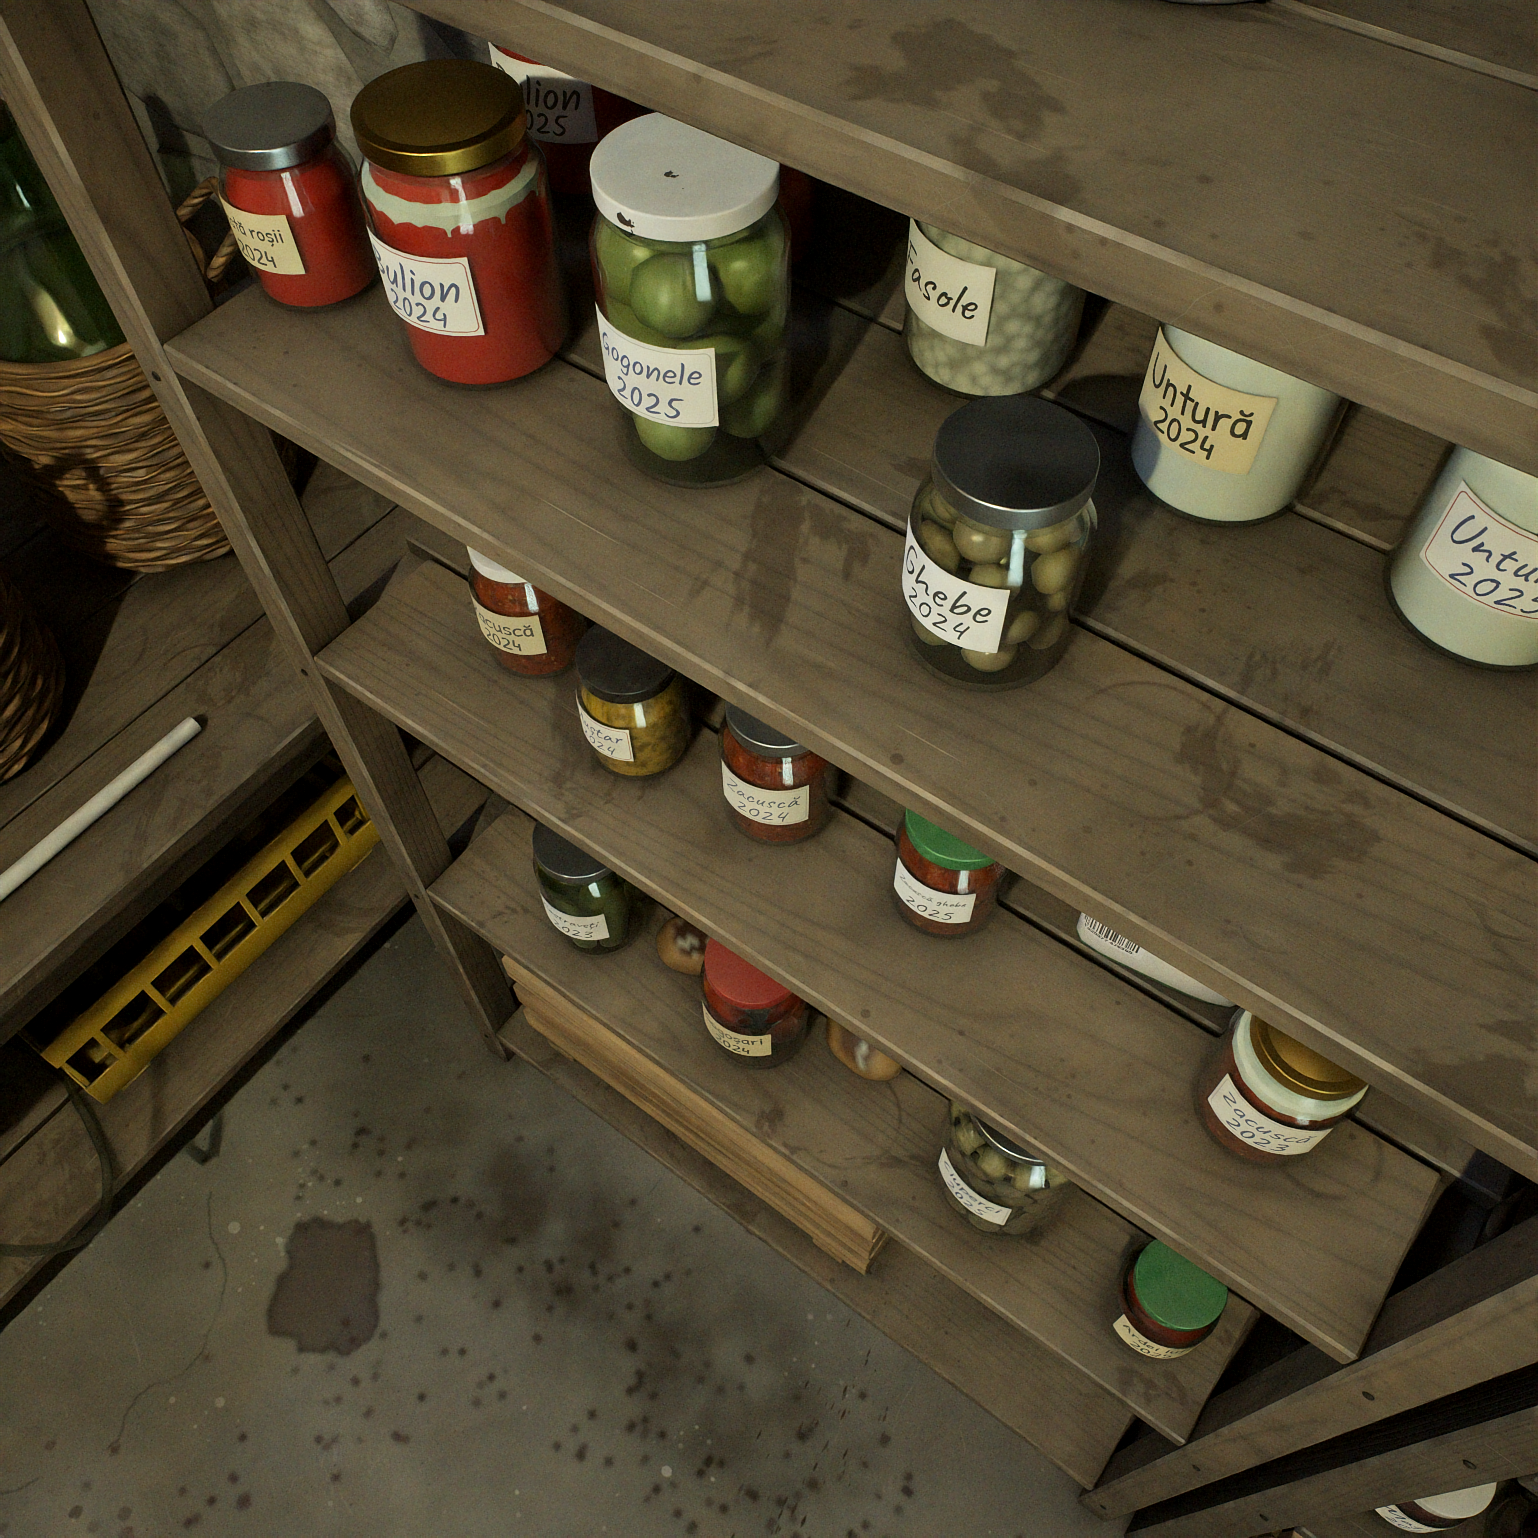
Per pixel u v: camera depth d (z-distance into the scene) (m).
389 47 1.054
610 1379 1.448
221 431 0.799
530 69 0.732
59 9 0.605
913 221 0.646
